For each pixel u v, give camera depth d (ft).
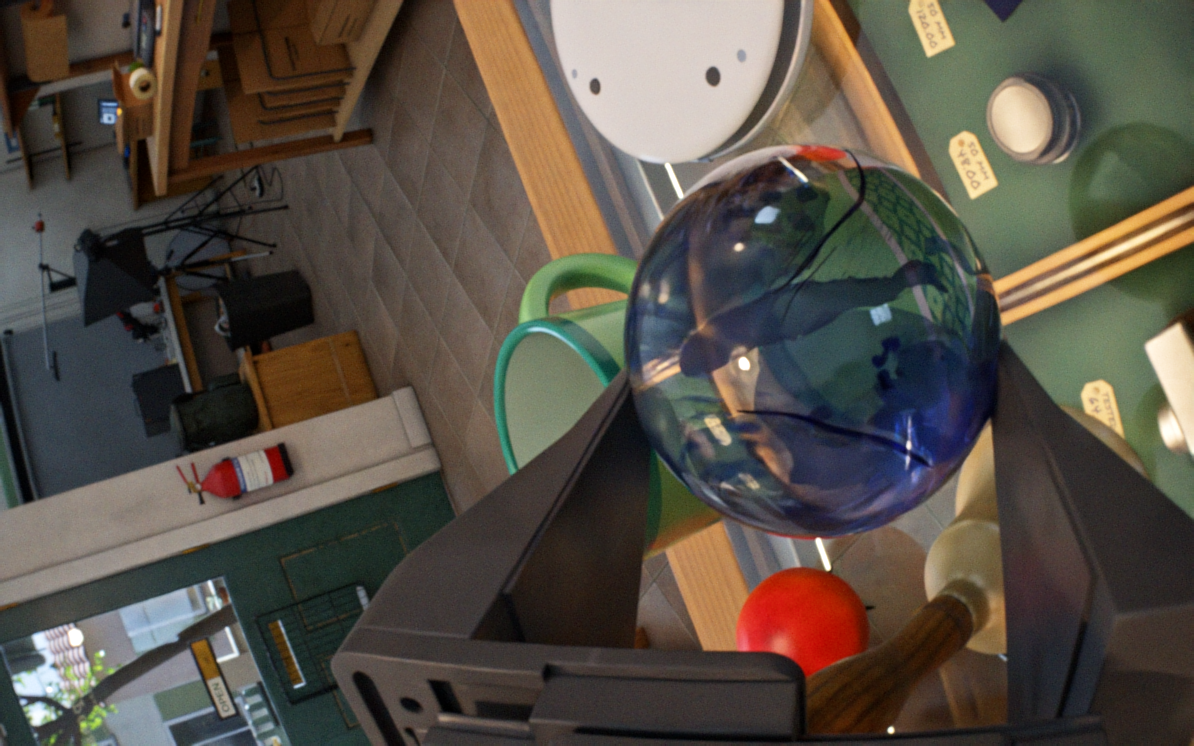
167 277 17.626
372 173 10.461
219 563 9.175
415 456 10.734
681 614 7.055
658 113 1.052
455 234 8.822
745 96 0.927
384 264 10.825
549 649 0.312
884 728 0.560
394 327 11.063
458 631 0.331
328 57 8.786
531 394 1.035
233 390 11.468
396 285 10.631
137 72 7.033
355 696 0.342
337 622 9.669
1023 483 0.395
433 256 9.434
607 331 0.857
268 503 9.636
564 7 1.154
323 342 12.231
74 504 8.450
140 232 14.654
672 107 1.028
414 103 8.930
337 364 12.232
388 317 11.169
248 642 9.083
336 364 12.225
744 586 1.299
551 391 1.050
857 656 0.607
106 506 8.655
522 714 0.325
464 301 9.032
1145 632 0.251
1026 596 0.385
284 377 11.788
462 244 8.739
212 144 20.114
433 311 9.812
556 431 1.064
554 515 0.401
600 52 1.115
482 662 0.311
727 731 0.263
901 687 0.584
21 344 16.915
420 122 8.909
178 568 8.904
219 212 20.801
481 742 0.300
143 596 8.581
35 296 17.787
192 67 7.068
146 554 8.699
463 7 1.565
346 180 11.379
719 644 1.387
